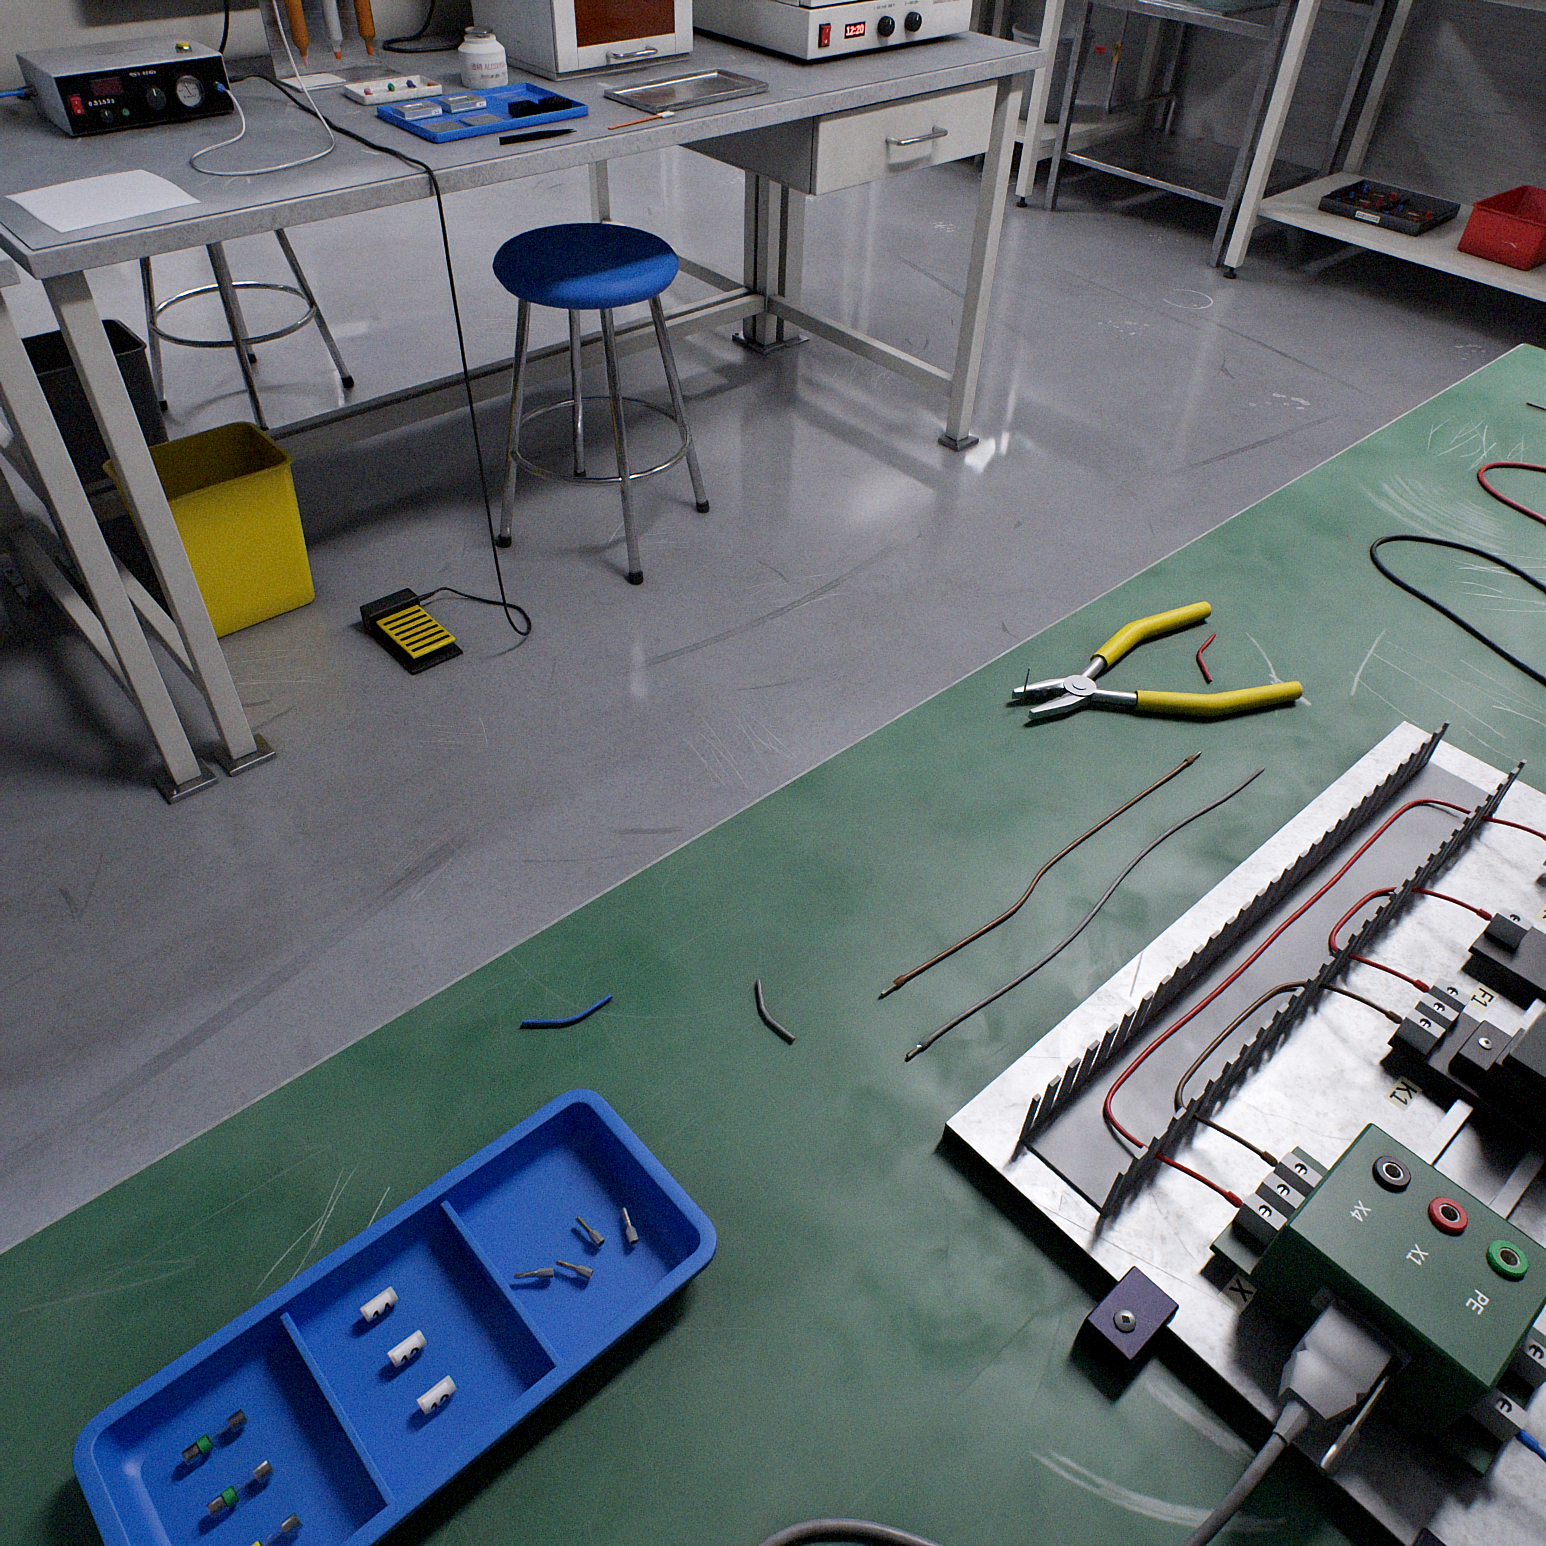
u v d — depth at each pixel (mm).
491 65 1821
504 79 1851
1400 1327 368
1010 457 2684
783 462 2634
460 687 2015
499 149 1614
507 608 2189
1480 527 848
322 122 1683
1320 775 645
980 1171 464
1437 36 3461
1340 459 918
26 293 3196
